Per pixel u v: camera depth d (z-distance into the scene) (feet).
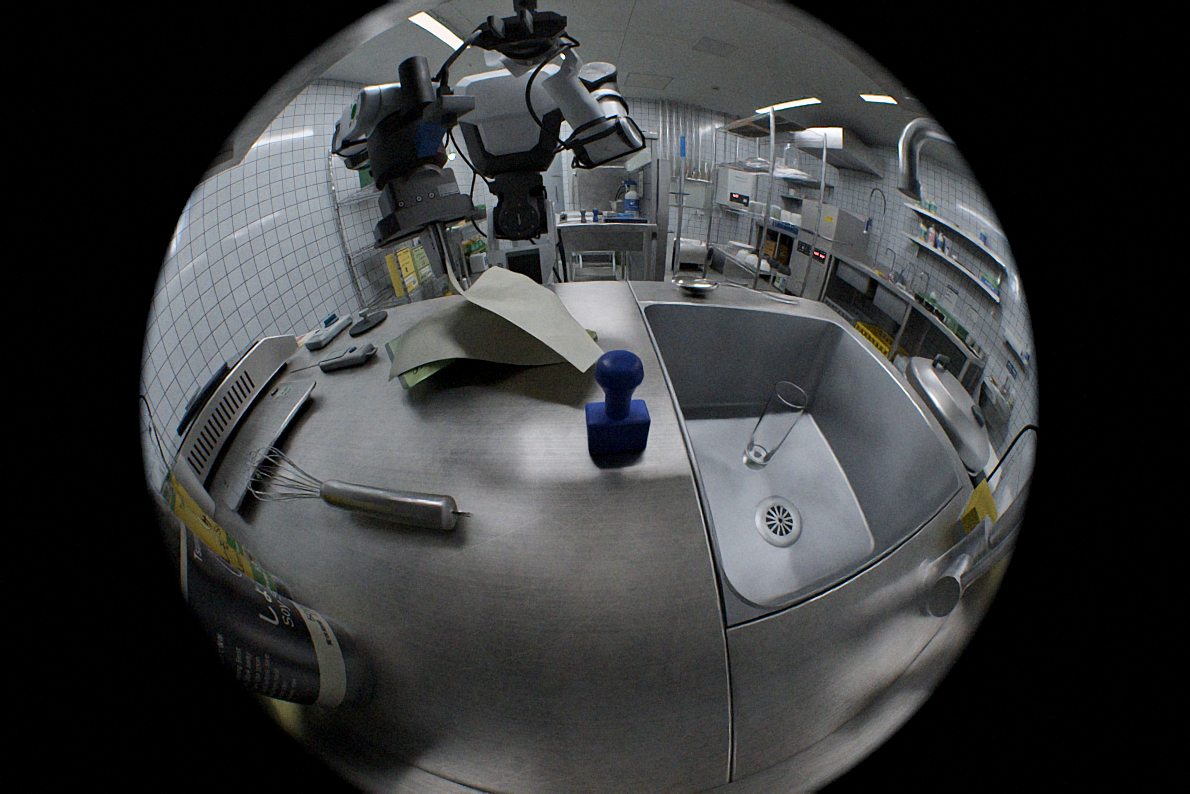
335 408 0.760
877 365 0.907
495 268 1.114
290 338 1.091
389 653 0.264
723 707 0.210
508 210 1.771
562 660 0.306
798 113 3.792
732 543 1.000
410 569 0.402
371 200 4.086
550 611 0.369
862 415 1.034
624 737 0.194
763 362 1.419
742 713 0.190
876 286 4.946
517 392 0.776
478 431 0.670
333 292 3.762
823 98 2.001
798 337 1.293
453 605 0.363
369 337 1.185
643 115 7.117
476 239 10.102
